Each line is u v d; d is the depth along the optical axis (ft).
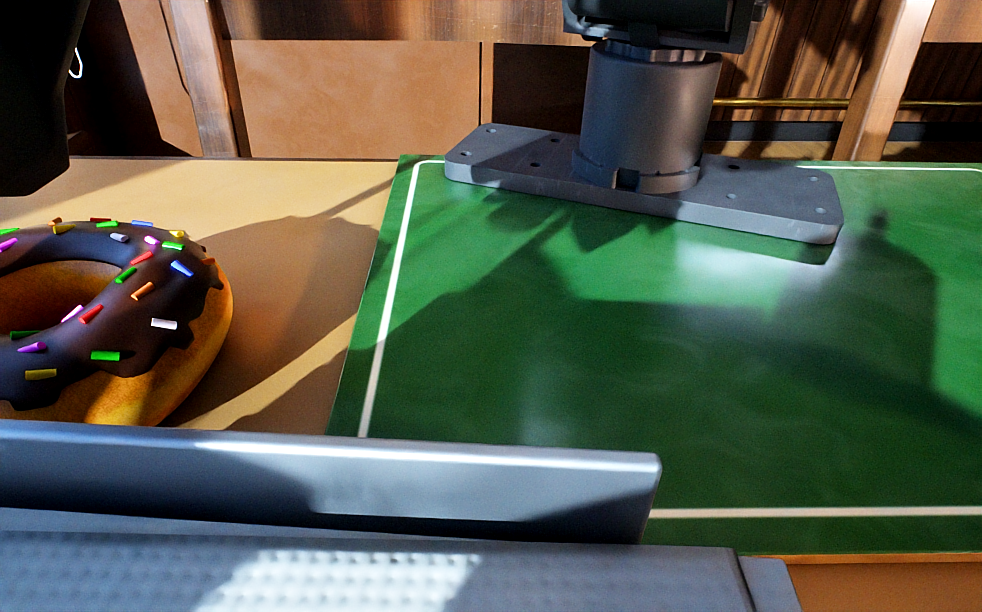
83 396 0.494
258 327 0.721
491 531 0.337
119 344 0.511
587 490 0.311
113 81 2.654
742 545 0.481
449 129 2.880
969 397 0.631
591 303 0.754
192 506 0.334
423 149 2.931
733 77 7.741
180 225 0.923
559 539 0.339
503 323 0.714
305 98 2.751
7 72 0.340
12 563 0.293
